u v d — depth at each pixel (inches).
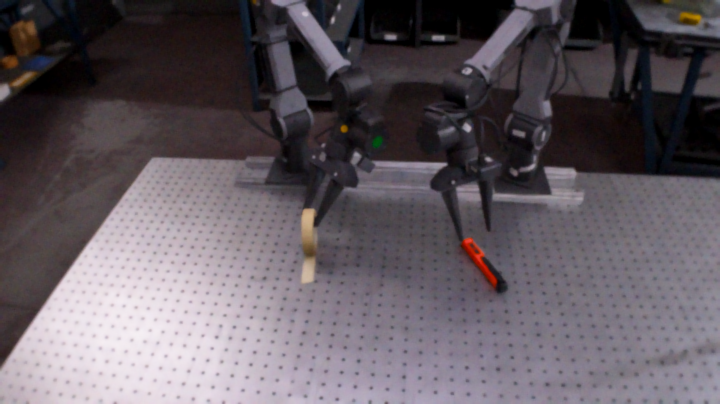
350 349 35.47
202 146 116.04
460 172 38.91
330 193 41.26
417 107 127.64
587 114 123.03
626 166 104.99
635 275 39.94
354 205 48.26
